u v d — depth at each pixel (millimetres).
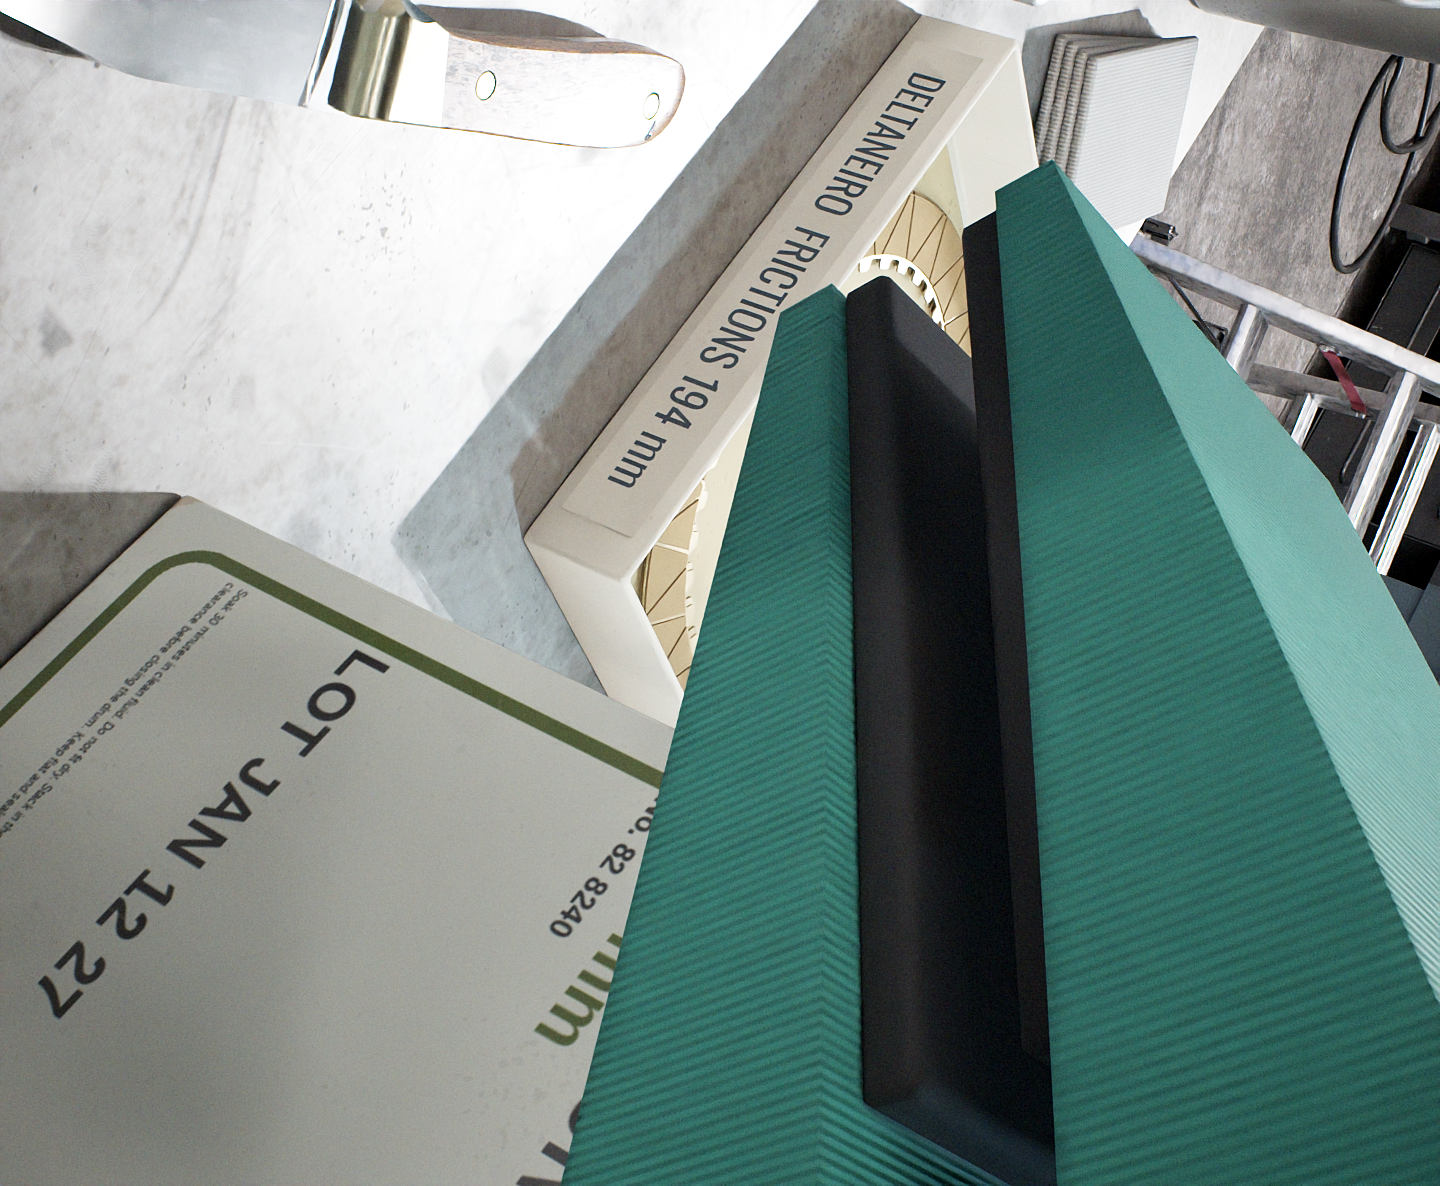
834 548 68
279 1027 345
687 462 554
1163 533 58
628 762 374
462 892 359
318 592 413
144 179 398
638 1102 59
